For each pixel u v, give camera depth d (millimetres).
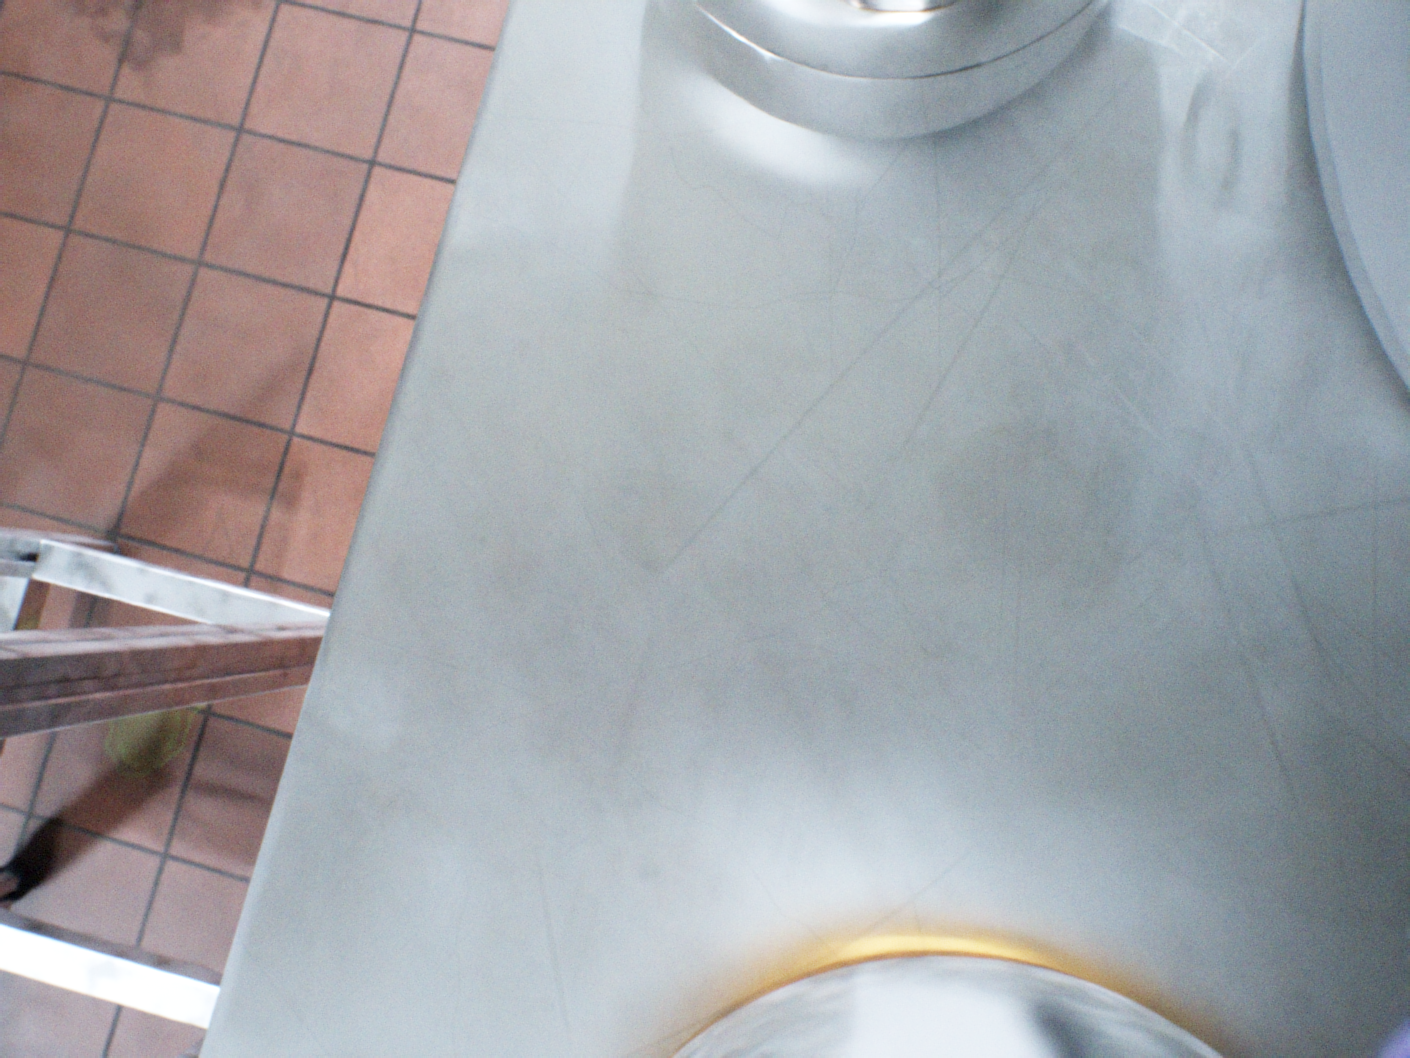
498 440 239
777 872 228
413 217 1194
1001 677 228
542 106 244
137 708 611
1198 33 236
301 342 1191
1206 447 229
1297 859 222
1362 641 224
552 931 230
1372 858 221
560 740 233
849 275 237
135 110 1224
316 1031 231
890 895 226
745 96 225
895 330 235
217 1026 233
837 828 228
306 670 830
